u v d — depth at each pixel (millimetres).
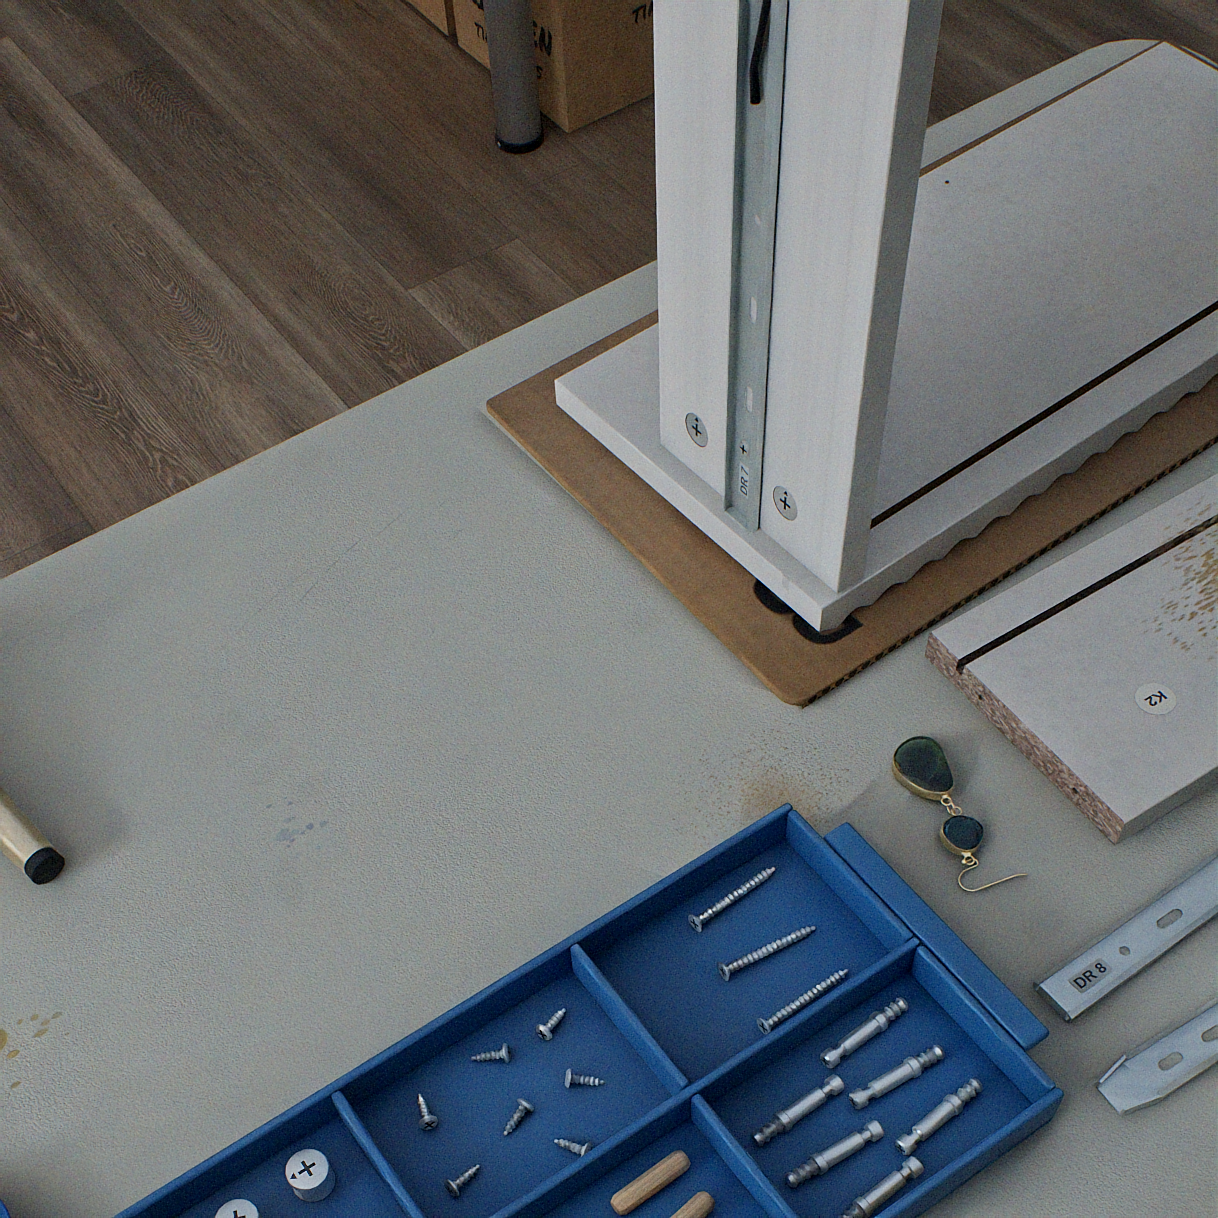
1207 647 612
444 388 729
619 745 619
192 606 666
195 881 594
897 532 639
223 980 572
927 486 654
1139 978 557
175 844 604
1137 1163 521
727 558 660
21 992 573
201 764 623
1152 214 736
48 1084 553
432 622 656
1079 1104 533
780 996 554
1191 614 620
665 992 557
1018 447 661
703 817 600
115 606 668
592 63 2015
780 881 579
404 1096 541
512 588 664
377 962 573
